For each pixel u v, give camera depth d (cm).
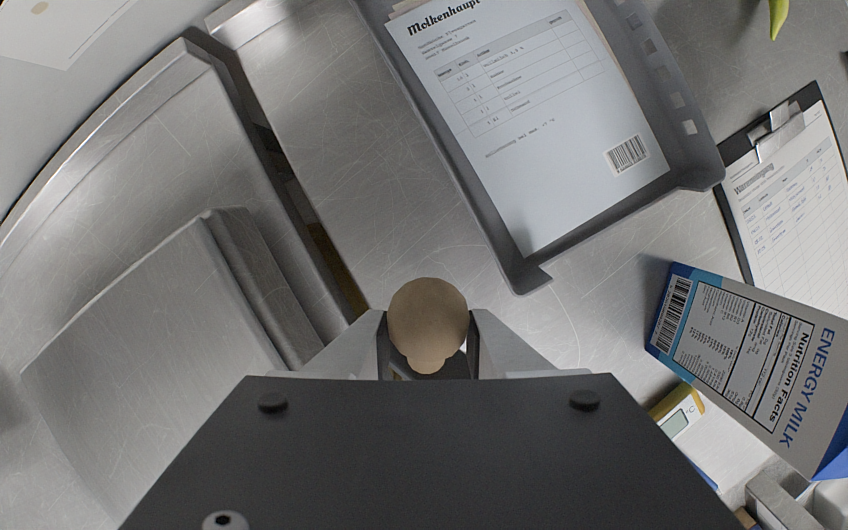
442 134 32.9
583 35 31.2
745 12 31.1
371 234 34.5
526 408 7.7
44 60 18.9
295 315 31.5
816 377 16.2
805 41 31.3
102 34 21.9
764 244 34.6
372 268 34.9
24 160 26.8
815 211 34.1
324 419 7.3
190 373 25.8
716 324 26.9
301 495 5.2
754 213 34.1
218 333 25.4
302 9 31.3
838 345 15.1
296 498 5.2
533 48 31.5
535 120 32.4
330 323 35.6
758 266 34.9
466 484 5.6
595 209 33.6
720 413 37.9
